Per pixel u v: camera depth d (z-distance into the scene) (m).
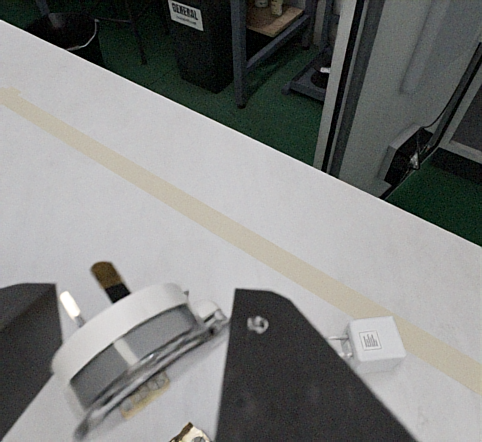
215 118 1.693
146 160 0.429
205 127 0.460
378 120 0.813
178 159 0.429
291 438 0.058
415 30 0.676
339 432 0.059
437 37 0.690
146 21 2.205
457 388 0.285
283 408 0.064
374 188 1.143
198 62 1.705
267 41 2.062
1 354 0.085
